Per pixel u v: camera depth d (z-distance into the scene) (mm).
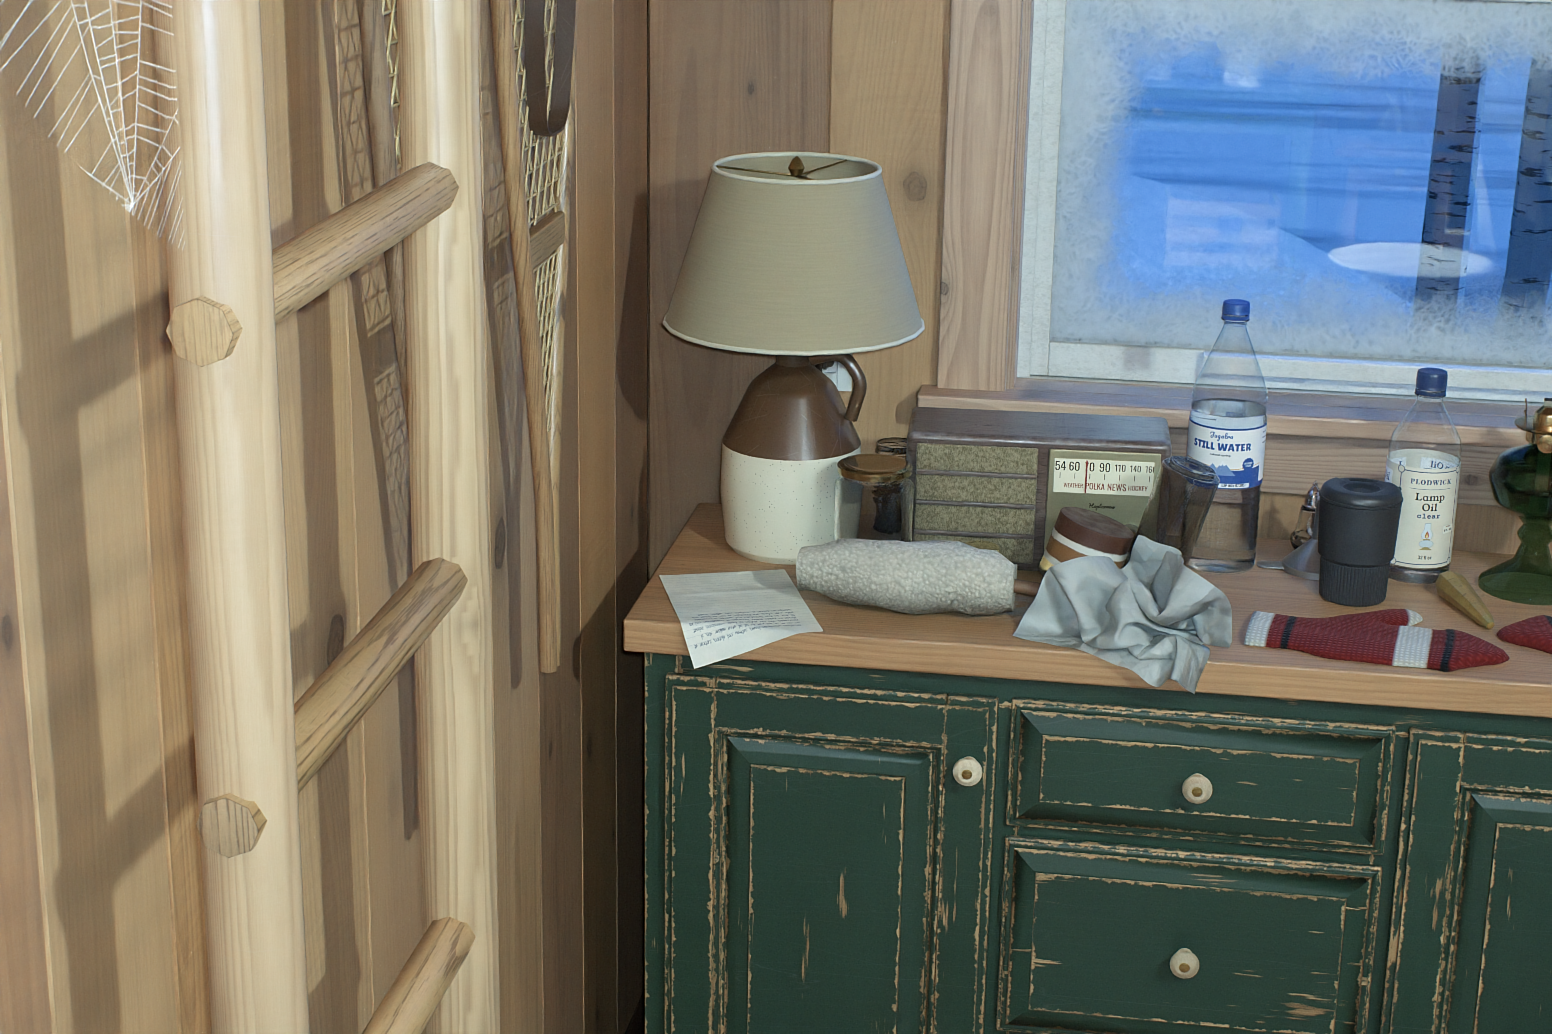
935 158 3029
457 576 1809
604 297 2897
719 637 2702
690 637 2705
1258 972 2725
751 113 3048
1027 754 2696
